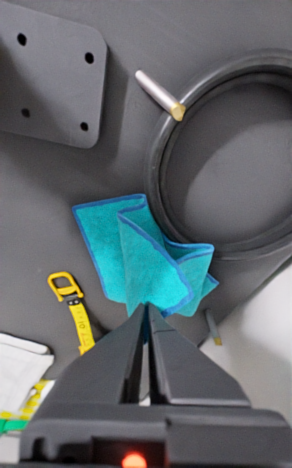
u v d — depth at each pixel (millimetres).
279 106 155
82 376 59
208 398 52
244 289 252
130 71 143
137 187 185
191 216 200
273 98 153
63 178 179
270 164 177
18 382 341
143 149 169
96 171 177
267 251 193
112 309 265
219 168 178
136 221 186
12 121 147
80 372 61
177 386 56
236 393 54
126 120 158
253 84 148
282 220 205
